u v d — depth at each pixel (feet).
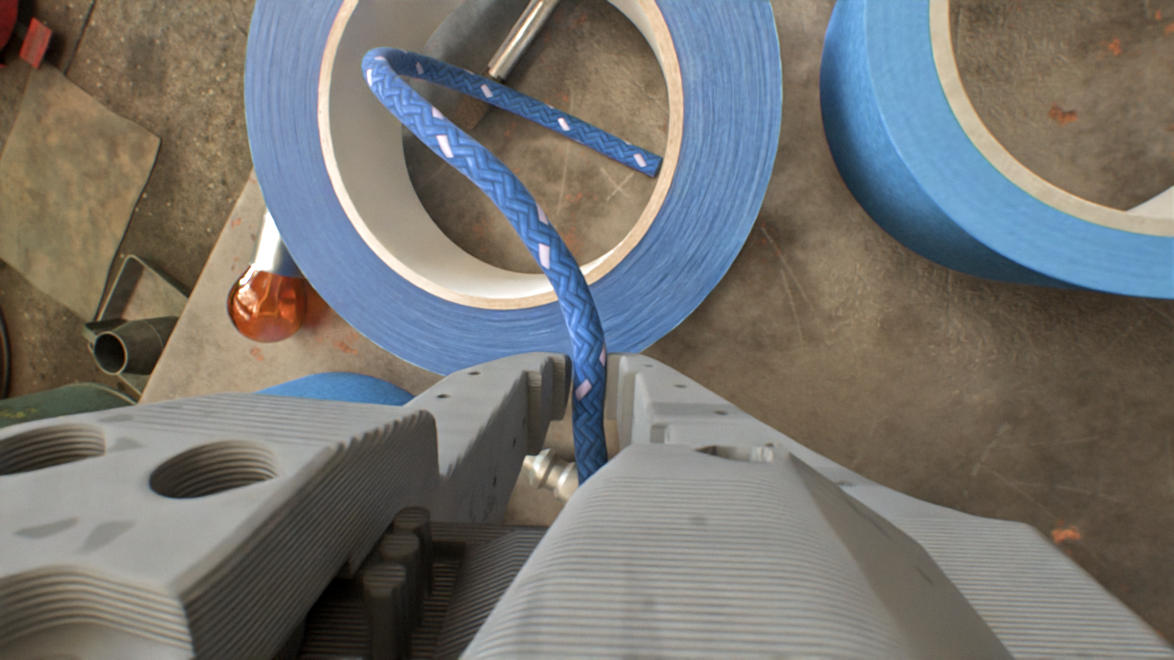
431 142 0.315
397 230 0.496
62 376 4.740
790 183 0.507
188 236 4.251
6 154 4.550
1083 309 0.467
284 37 0.434
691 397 0.252
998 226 0.337
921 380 0.502
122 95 4.225
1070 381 0.475
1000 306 0.480
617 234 0.549
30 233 4.599
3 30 4.147
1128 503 0.477
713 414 0.234
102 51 4.216
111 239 4.410
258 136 0.457
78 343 4.650
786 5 0.489
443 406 0.237
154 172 4.248
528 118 0.527
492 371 0.283
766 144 0.389
